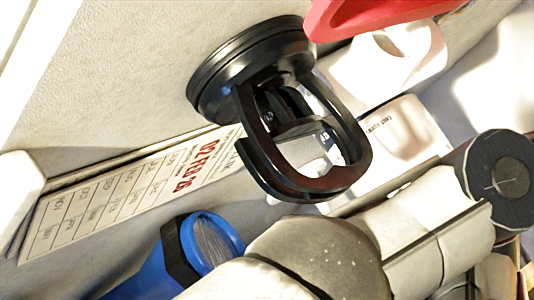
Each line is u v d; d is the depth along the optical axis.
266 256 0.105
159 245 0.469
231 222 0.579
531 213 0.122
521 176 0.123
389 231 0.113
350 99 0.362
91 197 0.343
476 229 0.117
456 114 0.573
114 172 0.333
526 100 0.538
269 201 0.572
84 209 0.351
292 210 0.684
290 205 0.658
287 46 0.301
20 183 0.266
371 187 0.457
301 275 0.102
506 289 0.133
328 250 0.104
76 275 0.457
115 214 0.384
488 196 0.120
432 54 0.383
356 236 0.108
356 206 0.118
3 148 0.267
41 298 0.456
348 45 0.372
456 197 0.119
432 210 0.117
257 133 0.292
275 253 0.105
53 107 0.262
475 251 0.119
